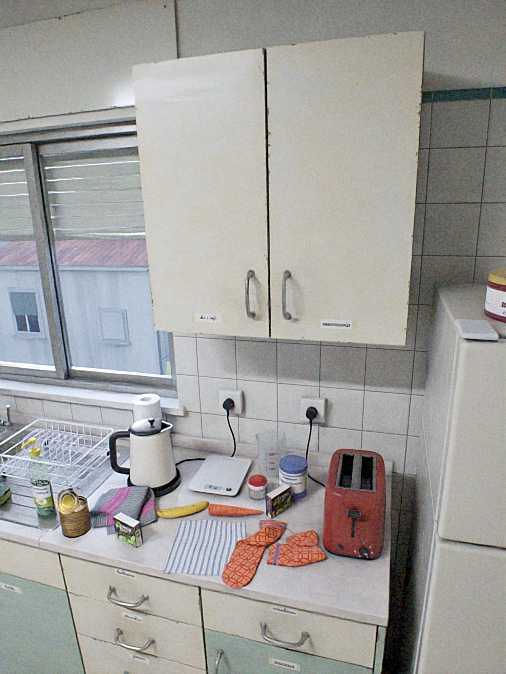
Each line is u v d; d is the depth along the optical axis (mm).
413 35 935
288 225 1127
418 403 1488
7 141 1715
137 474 1482
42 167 1768
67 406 1929
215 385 1688
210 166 1140
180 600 1229
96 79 1468
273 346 1577
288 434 1660
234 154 1115
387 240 1070
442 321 1060
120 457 1724
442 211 1304
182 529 1332
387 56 960
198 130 1123
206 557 1223
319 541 1271
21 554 1375
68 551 1273
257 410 1668
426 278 1370
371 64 974
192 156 1146
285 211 1119
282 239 1141
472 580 896
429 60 1204
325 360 1538
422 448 1342
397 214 1048
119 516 1286
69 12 1444
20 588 1429
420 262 1362
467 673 965
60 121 1564
